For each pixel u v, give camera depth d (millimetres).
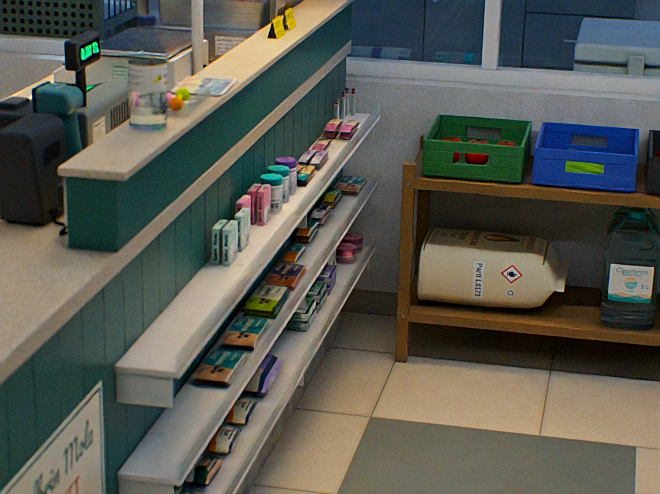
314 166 3621
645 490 3558
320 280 3924
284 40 3441
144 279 2574
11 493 2062
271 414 3217
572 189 4030
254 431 3134
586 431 3864
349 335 4464
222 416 2739
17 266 2313
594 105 4287
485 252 4203
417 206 4462
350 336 4456
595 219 4392
